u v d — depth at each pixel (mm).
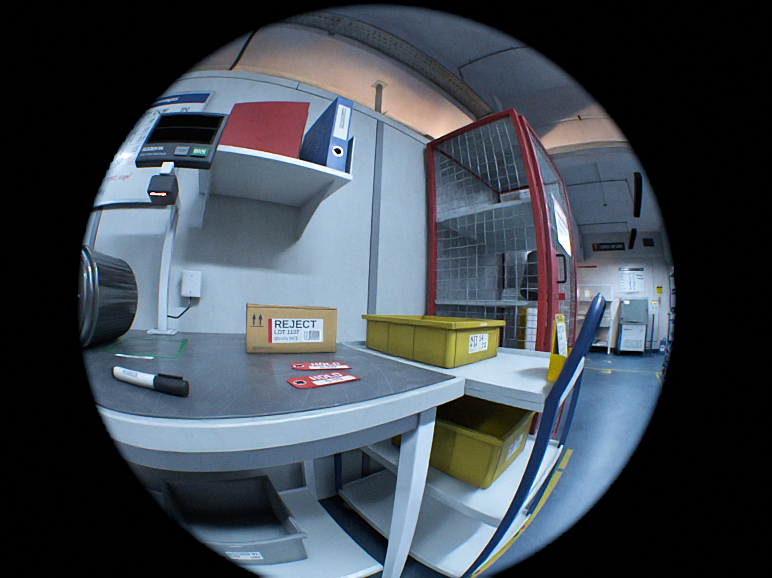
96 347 223
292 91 804
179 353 367
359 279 1049
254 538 415
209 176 503
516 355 767
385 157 1126
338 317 993
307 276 913
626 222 3289
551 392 319
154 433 129
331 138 626
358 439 302
